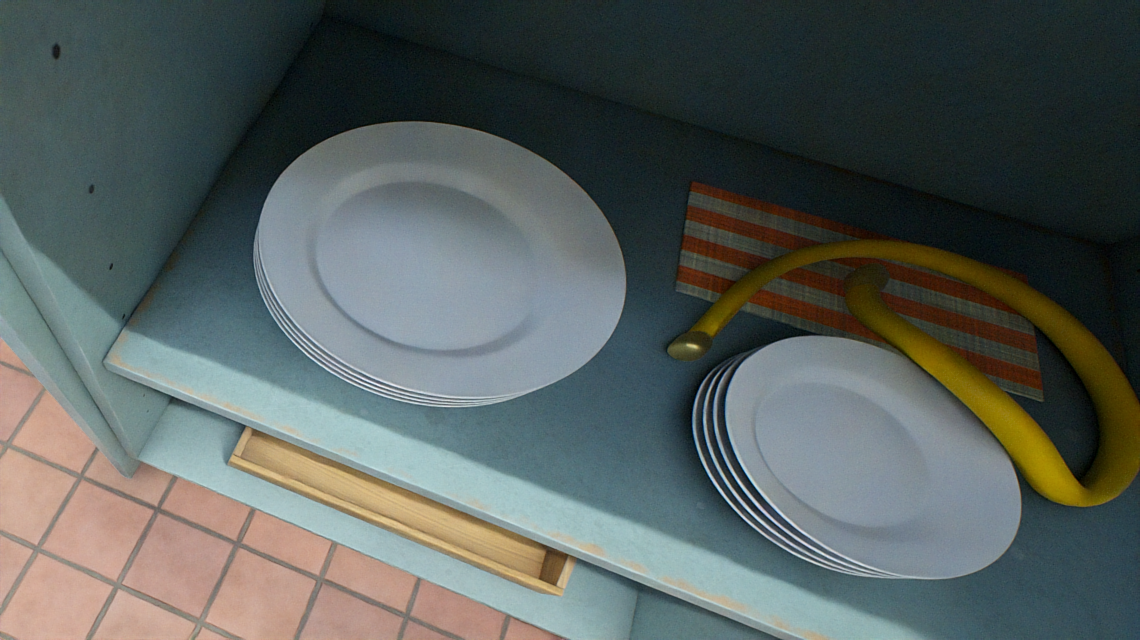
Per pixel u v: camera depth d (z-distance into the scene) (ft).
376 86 1.431
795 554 0.944
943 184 1.310
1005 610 0.977
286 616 2.526
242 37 0.995
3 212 0.578
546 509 1.027
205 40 0.842
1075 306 1.220
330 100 1.409
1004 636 0.960
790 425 1.008
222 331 1.153
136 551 2.620
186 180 1.086
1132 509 1.050
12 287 0.760
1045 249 1.278
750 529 1.021
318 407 1.094
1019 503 0.918
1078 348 1.141
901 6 1.064
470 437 1.077
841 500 0.958
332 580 2.589
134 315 1.163
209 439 2.268
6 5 0.433
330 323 1.021
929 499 0.960
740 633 1.656
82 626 2.493
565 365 0.982
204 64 0.885
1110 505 1.052
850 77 1.195
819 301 1.206
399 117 1.392
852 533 0.918
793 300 1.205
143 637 2.481
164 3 0.668
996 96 1.128
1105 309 1.219
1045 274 1.251
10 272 0.737
